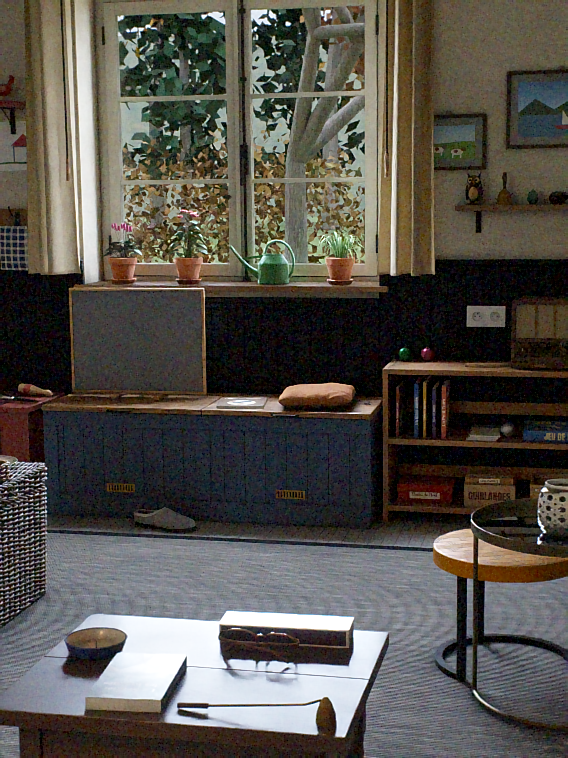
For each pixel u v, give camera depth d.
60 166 5.436
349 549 4.766
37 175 5.388
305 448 5.091
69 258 5.556
